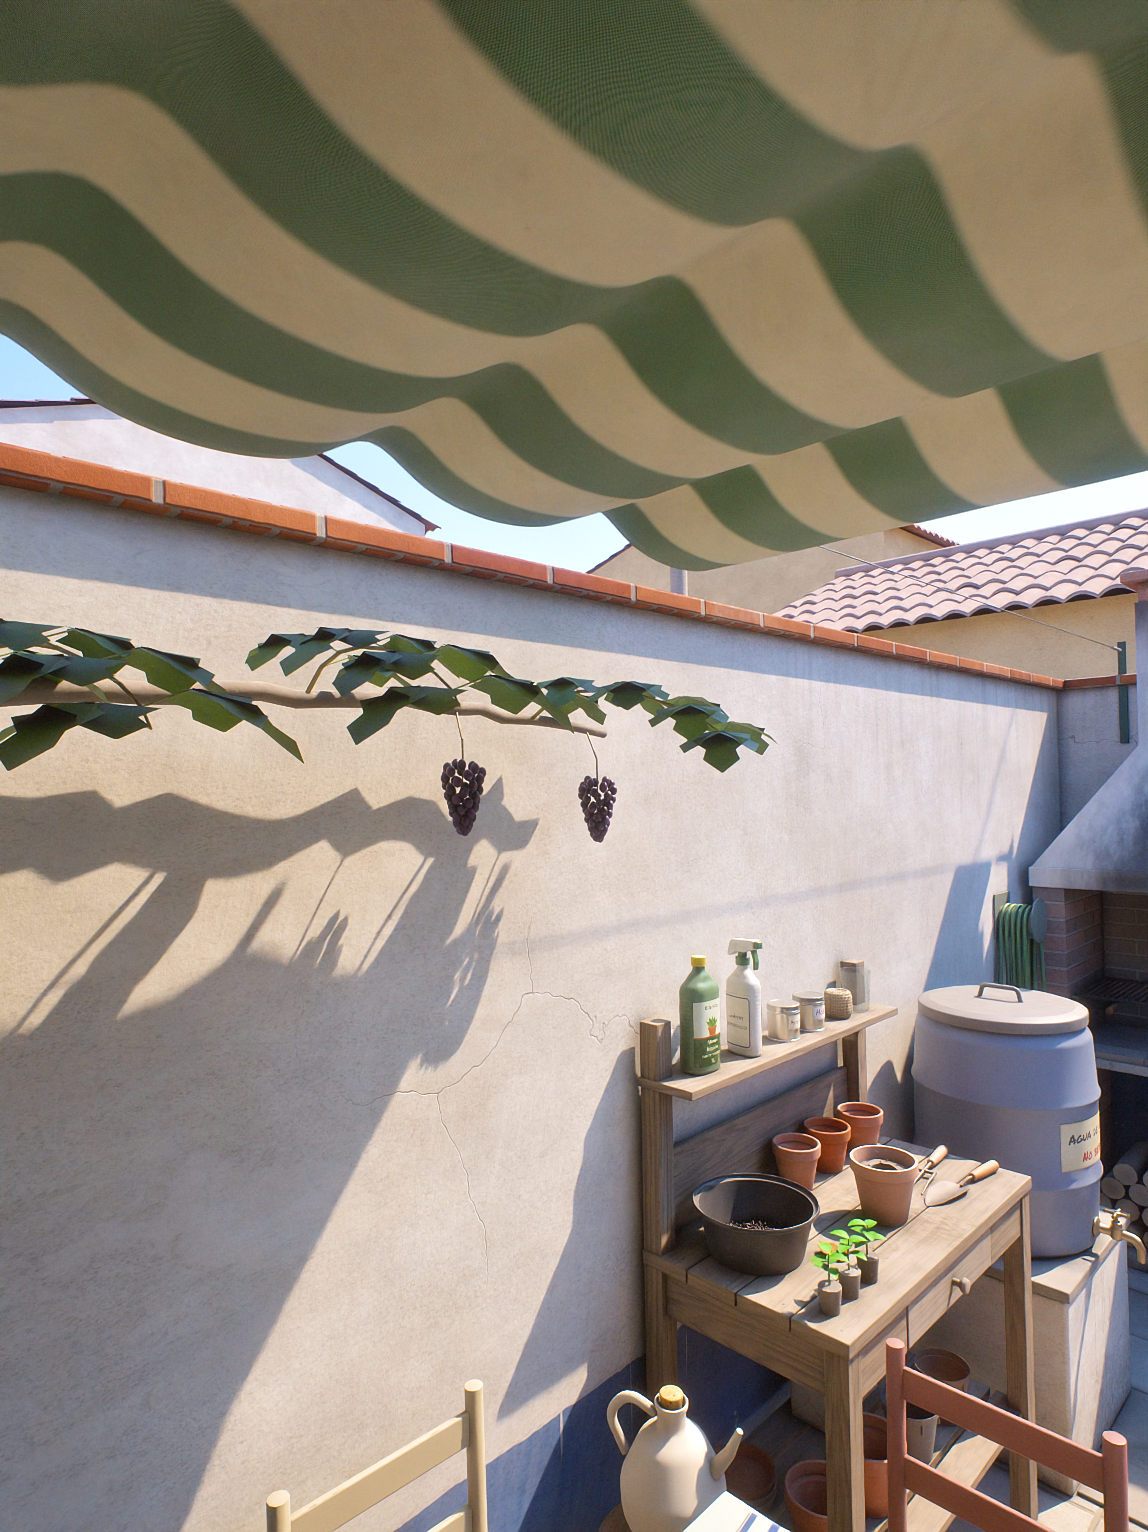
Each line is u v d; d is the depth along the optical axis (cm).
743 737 143.0
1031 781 378.4
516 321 83.7
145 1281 123.6
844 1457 160.5
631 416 107.2
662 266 78.5
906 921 291.8
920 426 121.7
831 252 80.7
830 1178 227.3
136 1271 122.8
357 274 74.7
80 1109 118.5
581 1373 182.3
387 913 152.7
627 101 56.1
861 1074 254.2
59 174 70.8
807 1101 240.0
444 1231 159.3
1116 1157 389.0
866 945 272.2
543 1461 174.3
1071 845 354.9
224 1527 130.4
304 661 103.4
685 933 210.1
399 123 59.6
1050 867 355.6
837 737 263.2
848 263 81.0
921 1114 268.4
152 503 123.8
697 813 214.6
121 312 85.2
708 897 216.8
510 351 93.8
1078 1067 248.1
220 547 133.9
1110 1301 257.1
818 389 97.8
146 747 125.6
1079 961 364.6
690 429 108.4
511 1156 170.7
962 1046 254.3
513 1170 171.0
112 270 80.8
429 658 99.8
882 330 86.8
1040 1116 244.7
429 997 158.4
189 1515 126.9
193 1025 129.2
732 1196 203.0
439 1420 157.4
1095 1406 244.9
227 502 131.3
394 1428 151.0
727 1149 214.1
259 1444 134.4
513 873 173.0
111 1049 121.4
